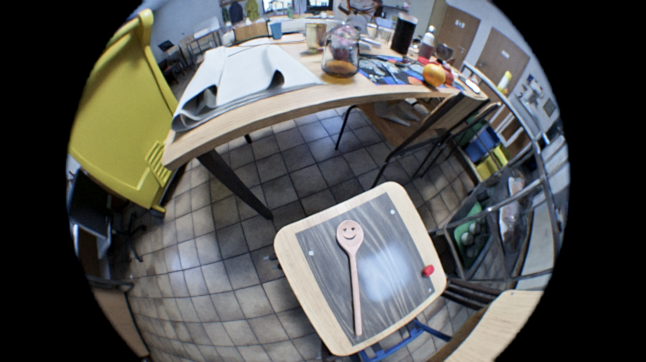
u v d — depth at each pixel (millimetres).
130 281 454
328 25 443
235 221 872
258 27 1110
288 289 708
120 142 338
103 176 237
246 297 663
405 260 322
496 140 790
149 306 420
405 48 465
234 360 402
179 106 204
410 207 389
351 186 999
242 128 235
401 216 377
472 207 719
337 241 349
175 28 1316
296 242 347
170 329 386
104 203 320
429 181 1031
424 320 560
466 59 1393
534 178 1143
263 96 263
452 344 110
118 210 732
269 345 516
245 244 812
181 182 980
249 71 321
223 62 377
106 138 222
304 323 611
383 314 259
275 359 461
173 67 1712
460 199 960
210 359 349
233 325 557
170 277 626
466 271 529
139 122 442
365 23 315
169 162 199
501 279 244
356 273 299
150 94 440
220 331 514
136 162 500
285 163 1070
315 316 264
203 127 233
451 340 125
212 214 882
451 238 638
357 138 1193
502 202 298
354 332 239
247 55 409
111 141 266
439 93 349
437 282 284
